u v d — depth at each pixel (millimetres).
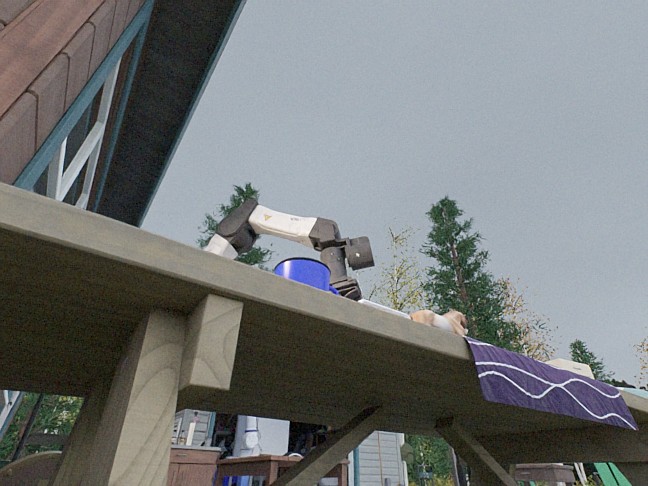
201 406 888
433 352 509
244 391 737
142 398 299
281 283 399
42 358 556
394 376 631
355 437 737
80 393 773
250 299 370
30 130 764
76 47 836
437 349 506
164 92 2042
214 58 1727
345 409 896
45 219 288
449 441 954
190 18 1717
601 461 1046
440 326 766
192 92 2017
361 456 5807
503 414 936
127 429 274
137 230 329
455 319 811
